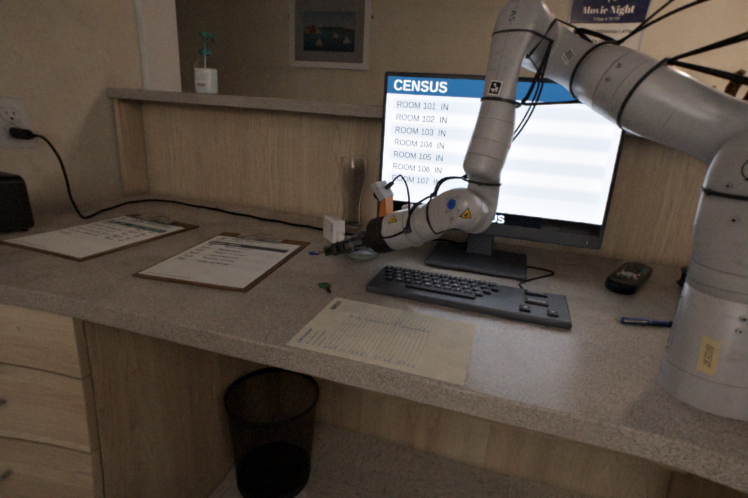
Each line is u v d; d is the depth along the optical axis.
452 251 1.053
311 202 1.341
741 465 0.473
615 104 0.600
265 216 1.308
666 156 1.032
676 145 0.588
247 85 3.447
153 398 0.979
